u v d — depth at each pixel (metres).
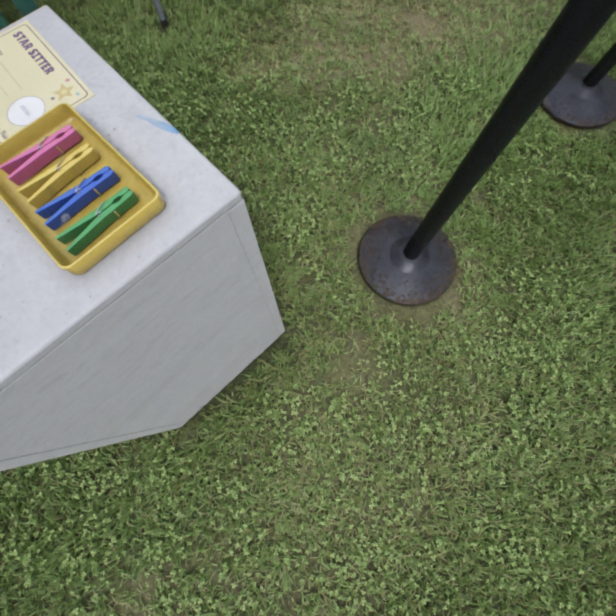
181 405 0.682
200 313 0.415
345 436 0.830
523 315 0.914
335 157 1.067
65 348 0.272
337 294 0.941
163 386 0.516
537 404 0.846
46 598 0.744
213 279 0.373
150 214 0.272
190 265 0.317
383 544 0.754
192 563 0.759
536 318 0.911
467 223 0.987
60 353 0.272
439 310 0.922
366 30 1.239
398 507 0.782
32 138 0.298
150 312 0.327
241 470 0.799
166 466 0.811
